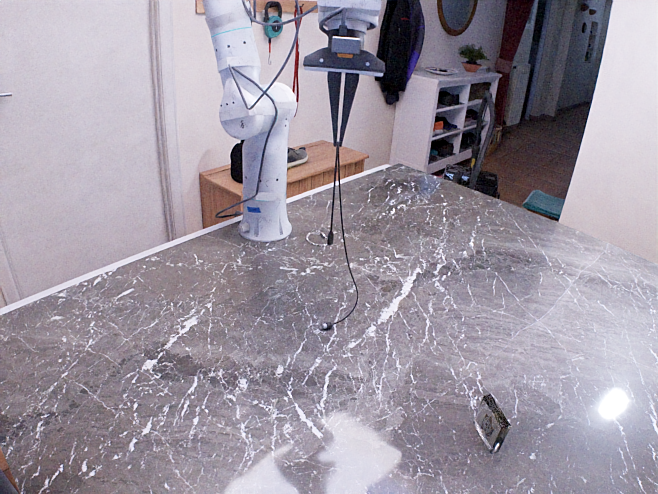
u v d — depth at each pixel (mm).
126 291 1046
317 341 945
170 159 2233
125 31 1849
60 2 1577
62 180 1915
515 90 4914
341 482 662
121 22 1815
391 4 2893
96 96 1881
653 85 1656
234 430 735
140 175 2219
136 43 1913
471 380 866
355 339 957
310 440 729
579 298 1131
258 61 1064
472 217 1521
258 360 885
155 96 2081
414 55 3213
